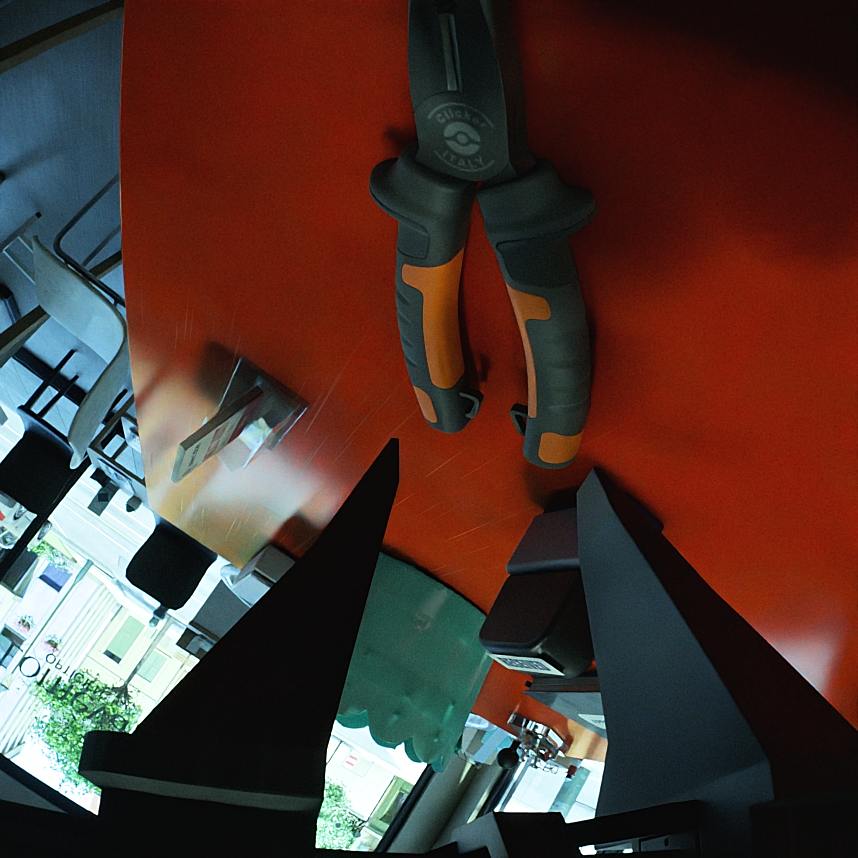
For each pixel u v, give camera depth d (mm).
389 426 334
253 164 210
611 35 120
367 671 467
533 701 723
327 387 330
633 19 114
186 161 223
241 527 688
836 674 323
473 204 186
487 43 122
